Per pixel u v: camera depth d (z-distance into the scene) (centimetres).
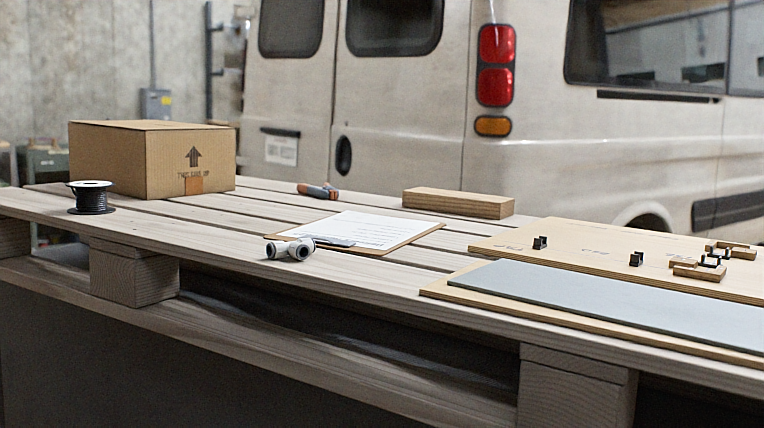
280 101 348.3
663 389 98.3
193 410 122.7
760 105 411.0
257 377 112.5
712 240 117.5
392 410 88.3
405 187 280.6
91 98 520.0
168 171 149.2
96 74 519.6
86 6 506.8
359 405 101.3
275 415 111.3
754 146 410.5
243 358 102.4
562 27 266.6
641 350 70.1
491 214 141.9
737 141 391.8
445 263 102.8
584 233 124.9
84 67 512.9
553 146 269.3
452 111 260.3
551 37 262.4
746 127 400.6
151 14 538.5
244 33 557.1
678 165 349.0
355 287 88.9
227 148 161.5
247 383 114.0
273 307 129.1
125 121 168.5
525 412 77.9
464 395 87.9
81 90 514.2
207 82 576.3
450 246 114.6
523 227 128.1
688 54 866.4
